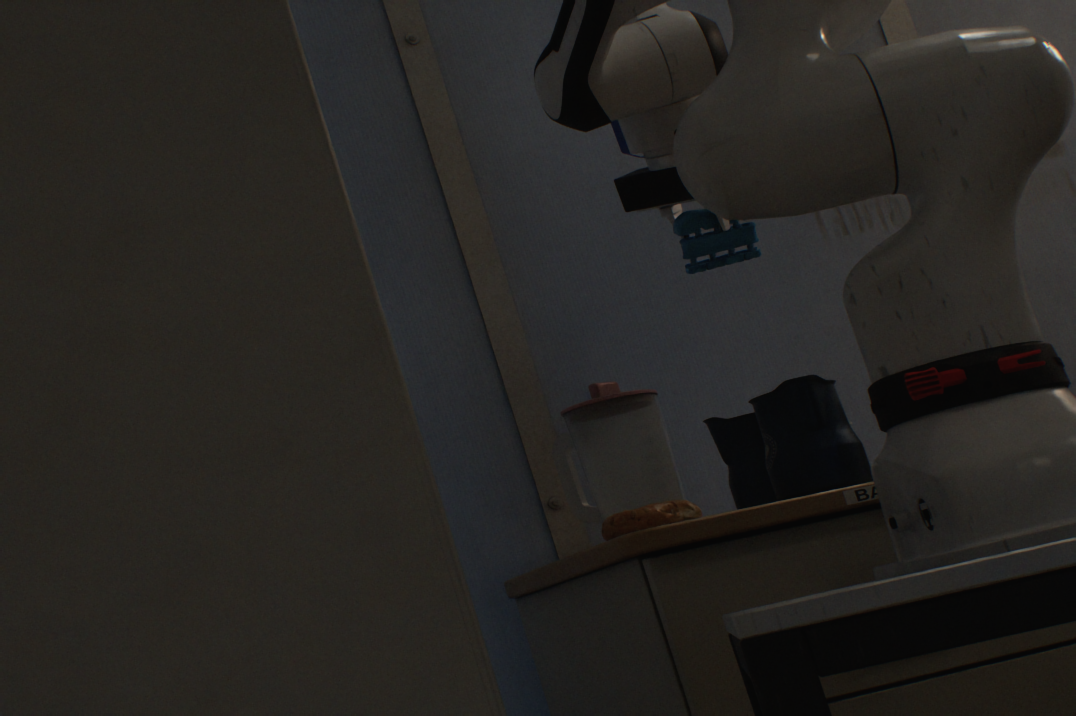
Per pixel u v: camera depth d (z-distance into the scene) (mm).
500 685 1997
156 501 194
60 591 189
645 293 2155
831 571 1611
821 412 1665
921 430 1173
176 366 198
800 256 2218
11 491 190
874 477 1235
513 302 2107
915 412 1182
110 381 196
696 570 1582
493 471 2054
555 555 2048
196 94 206
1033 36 1231
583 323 2125
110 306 198
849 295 1233
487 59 2177
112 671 188
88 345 196
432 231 2107
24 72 202
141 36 206
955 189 1202
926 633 985
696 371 2147
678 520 1665
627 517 1667
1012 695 1622
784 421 1671
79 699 187
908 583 988
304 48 2123
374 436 201
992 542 1073
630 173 2005
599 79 1790
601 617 1722
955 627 984
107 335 197
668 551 1648
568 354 2111
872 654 985
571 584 1784
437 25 2172
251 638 193
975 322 1187
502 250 2122
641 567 1590
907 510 1196
